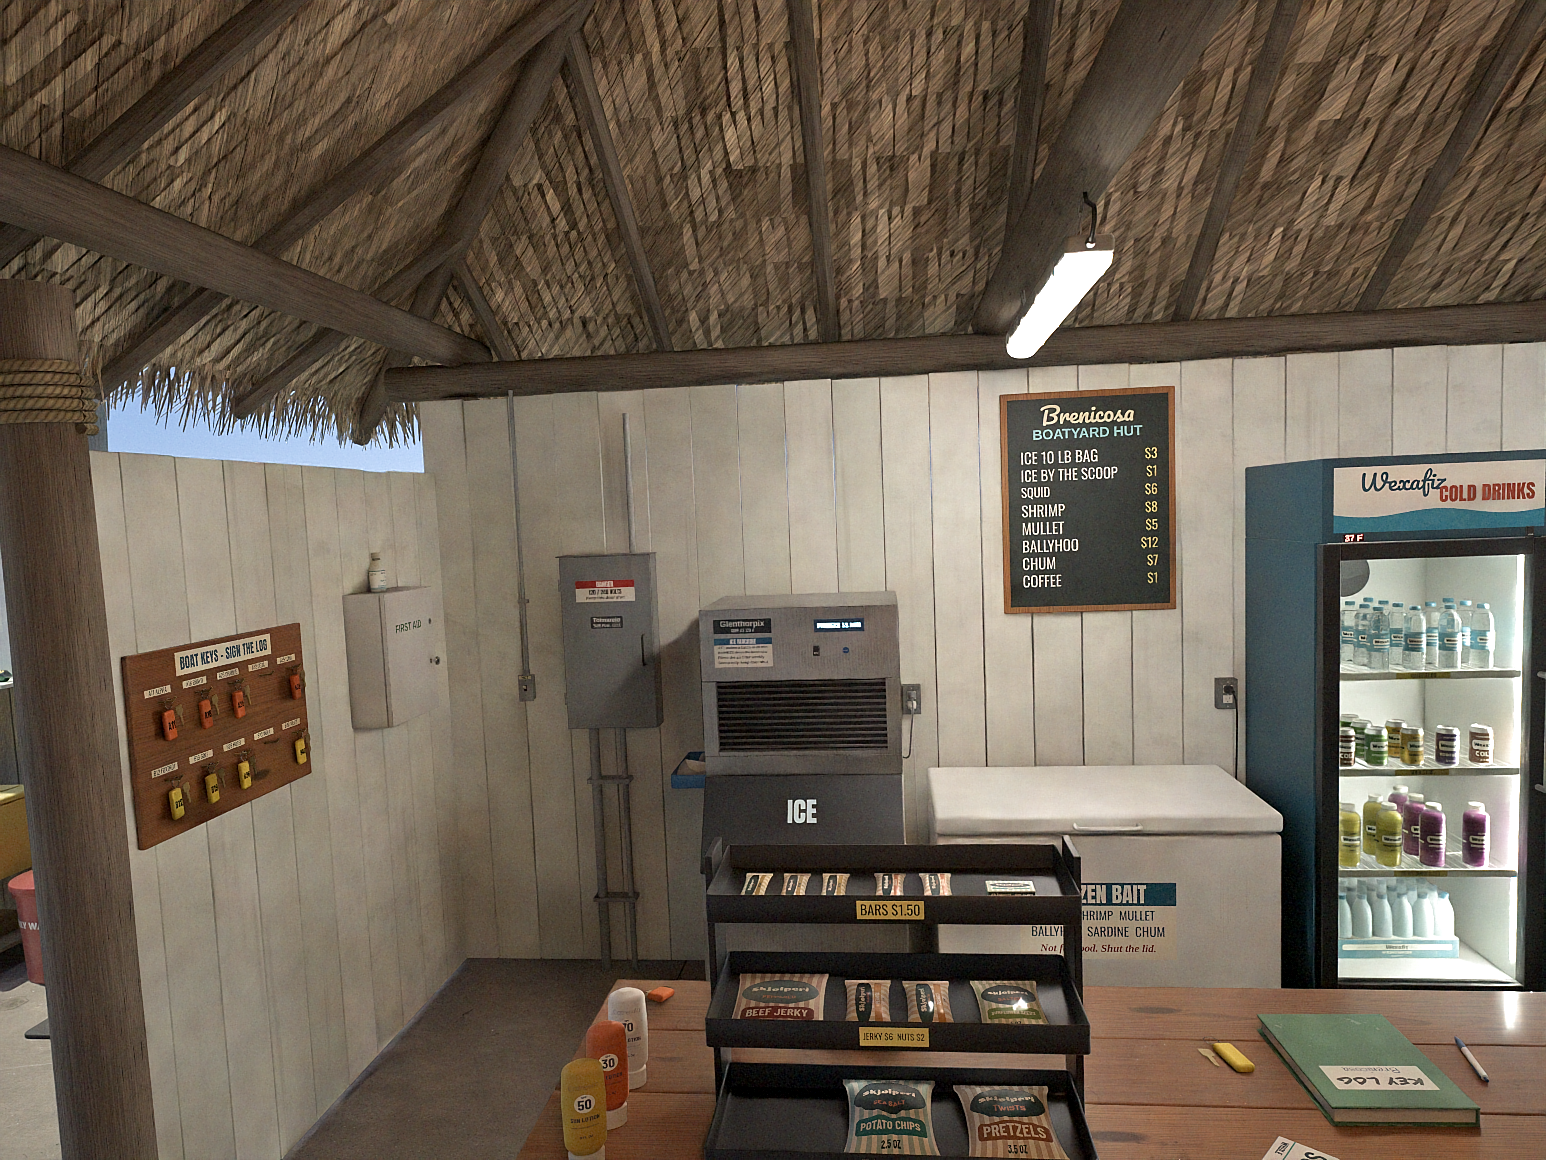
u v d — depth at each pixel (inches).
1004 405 150.46
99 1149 85.49
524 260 157.33
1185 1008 73.79
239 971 109.95
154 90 92.33
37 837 83.11
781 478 155.90
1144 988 77.04
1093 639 152.79
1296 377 146.36
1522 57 123.74
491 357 174.56
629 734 162.16
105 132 93.25
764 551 157.17
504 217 149.58
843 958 66.14
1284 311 162.46
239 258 106.11
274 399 168.70
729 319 167.59
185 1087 101.11
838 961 66.19
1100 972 129.27
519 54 117.57
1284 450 147.52
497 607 162.72
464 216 144.38
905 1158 55.49
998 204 146.12
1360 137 134.82
